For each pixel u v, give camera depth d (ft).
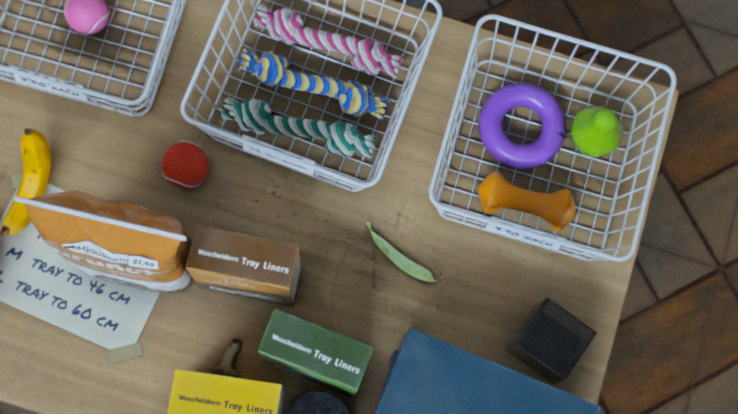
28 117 5.294
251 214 5.246
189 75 5.372
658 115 5.435
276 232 5.234
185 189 5.257
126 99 5.317
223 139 5.314
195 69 5.379
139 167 5.269
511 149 5.234
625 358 7.762
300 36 5.303
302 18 5.456
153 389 5.062
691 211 7.998
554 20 8.250
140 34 5.403
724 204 8.020
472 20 8.222
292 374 5.103
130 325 5.111
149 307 5.131
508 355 5.164
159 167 5.273
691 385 7.743
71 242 4.362
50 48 5.369
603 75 5.250
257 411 4.530
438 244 5.256
